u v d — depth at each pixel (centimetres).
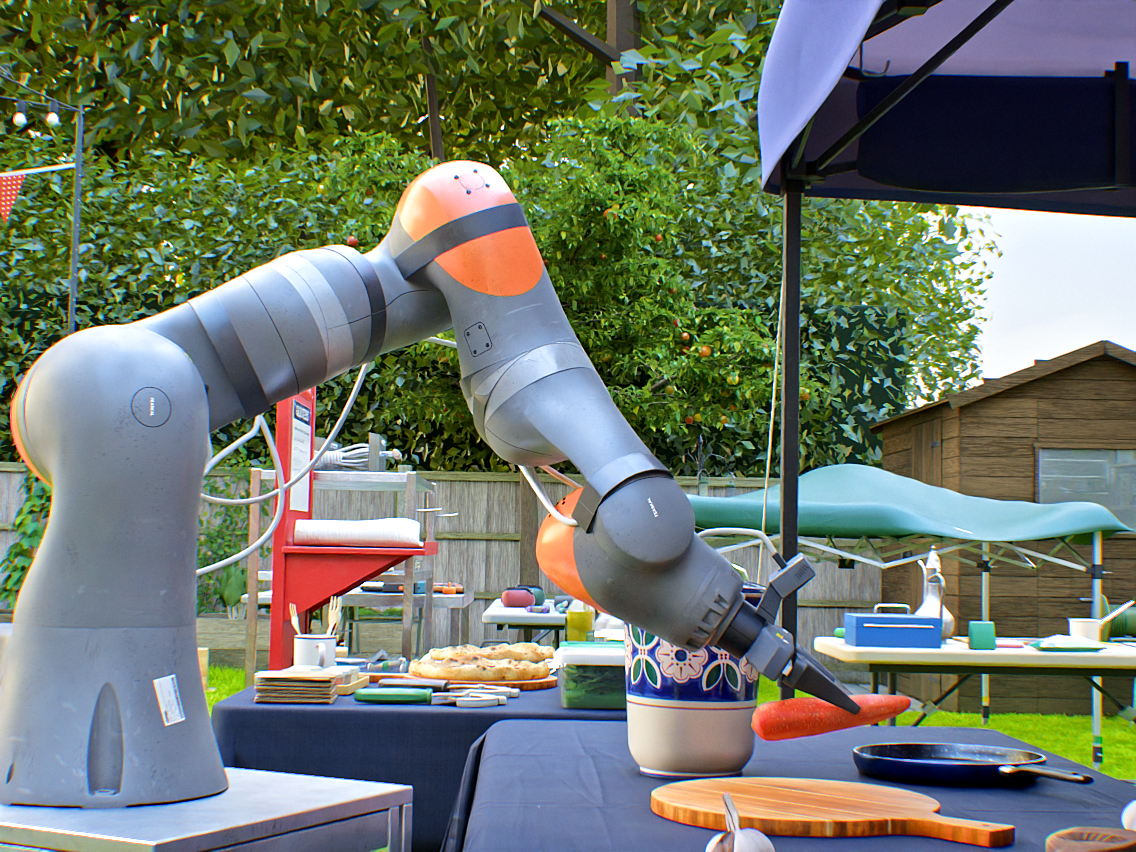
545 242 1170.5
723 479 1317.5
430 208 174.7
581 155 1248.0
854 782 188.4
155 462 154.0
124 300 1421.1
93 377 153.6
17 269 1366.5
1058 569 1056.3
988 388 1054.8
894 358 1423.4
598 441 165.4
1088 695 1050.8
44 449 156.2
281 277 168.8
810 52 247.4
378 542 406.2
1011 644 496.6
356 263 172.9
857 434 1361.3
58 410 154.2
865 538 836.6
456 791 274.8
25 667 154.7
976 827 159.2
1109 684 1051.4
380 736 275.7
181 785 154.1
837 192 322.0
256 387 169.2
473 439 1415.3
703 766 198.4
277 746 275.6
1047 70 320.5
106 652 153.7
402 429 1407.4
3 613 1287.0
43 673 153.5
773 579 166.3
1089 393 1064.4
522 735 242.6
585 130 1277.3
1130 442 1062.4
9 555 1223.6
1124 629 1025.1
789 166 309.8
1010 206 324.7
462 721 276.4
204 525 1314.8
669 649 198.7
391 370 1362.6
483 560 1314.6
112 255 1484.9
